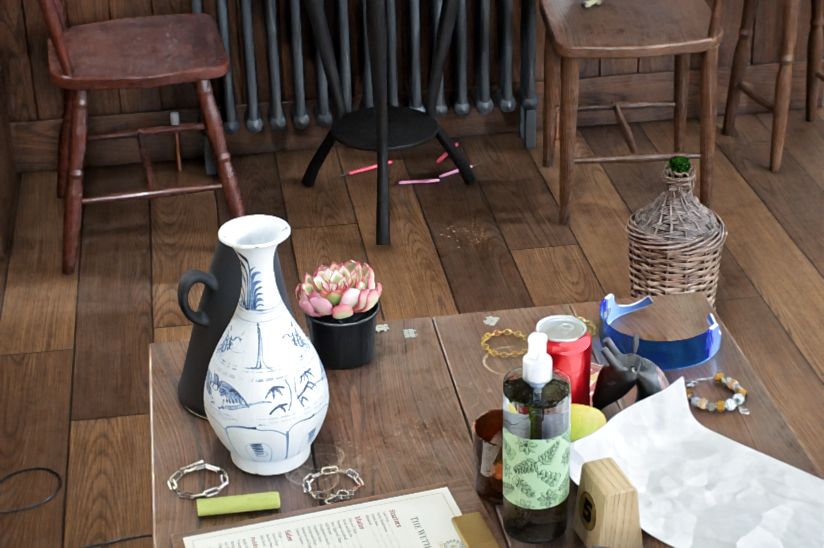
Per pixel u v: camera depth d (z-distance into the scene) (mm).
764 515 1670
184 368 1887
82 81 3628
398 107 4076
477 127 4439
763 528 1651
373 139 3901
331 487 1734
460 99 4269
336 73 3982
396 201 4092
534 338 1564
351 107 4239
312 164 4124
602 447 1730
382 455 1785
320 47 3954
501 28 4240
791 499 1693
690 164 3376
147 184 3815
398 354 1975
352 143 3883
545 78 4131
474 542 1624
